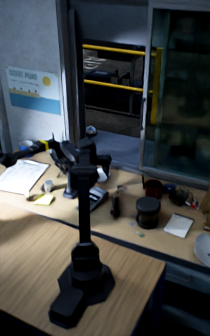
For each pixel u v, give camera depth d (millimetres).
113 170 2147
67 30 1921
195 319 1850
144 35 1841
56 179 2069
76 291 1320
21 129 2320
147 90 1848
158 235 1695
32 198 1923
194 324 1828
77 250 1327
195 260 1571
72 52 1987
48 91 2087
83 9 1868
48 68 2014
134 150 2302
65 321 1252
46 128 2231
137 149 2312
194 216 1808
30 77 2090
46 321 1283
